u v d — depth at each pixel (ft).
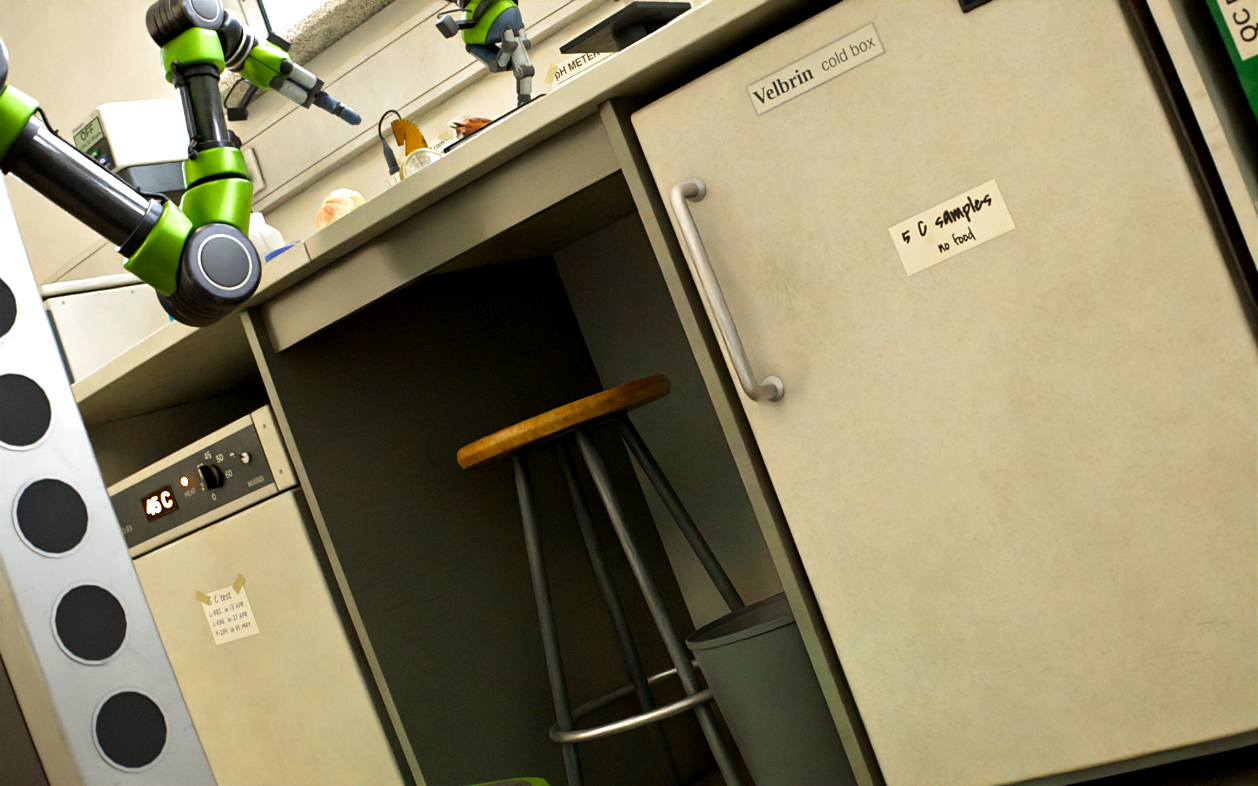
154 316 9.134
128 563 4.043
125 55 10.275
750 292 5.100
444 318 7.465
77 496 3.995
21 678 3.861
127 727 3.898
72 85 10.672
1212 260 4.213
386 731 6.535
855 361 4.926
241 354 7.658
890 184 4.744
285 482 6.640
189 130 5.862
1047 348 4.549
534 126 5.355
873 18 4.669
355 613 6.466
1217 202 4.369
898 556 4.963
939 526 4.860
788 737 5.593
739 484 7.872
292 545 6.616
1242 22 4.127
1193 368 4.301
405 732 6.433
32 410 3.975
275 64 6.141
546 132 5.441
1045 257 4.500
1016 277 4.564
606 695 7.272
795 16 5.076
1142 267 4.336
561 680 6.708
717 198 5.106
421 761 6.444
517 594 7.236
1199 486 4.351
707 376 5.256
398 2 8.795
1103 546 4.555
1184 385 4.326
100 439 8.063
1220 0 4.149
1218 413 4.281
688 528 6.928
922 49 4.598
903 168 4.709
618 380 8.184
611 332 8.154
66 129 10.795
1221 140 4.135
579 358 8.179
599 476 6.571
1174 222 4.257
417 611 6.714
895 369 4.851
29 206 11.217
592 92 5.191
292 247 6.147
